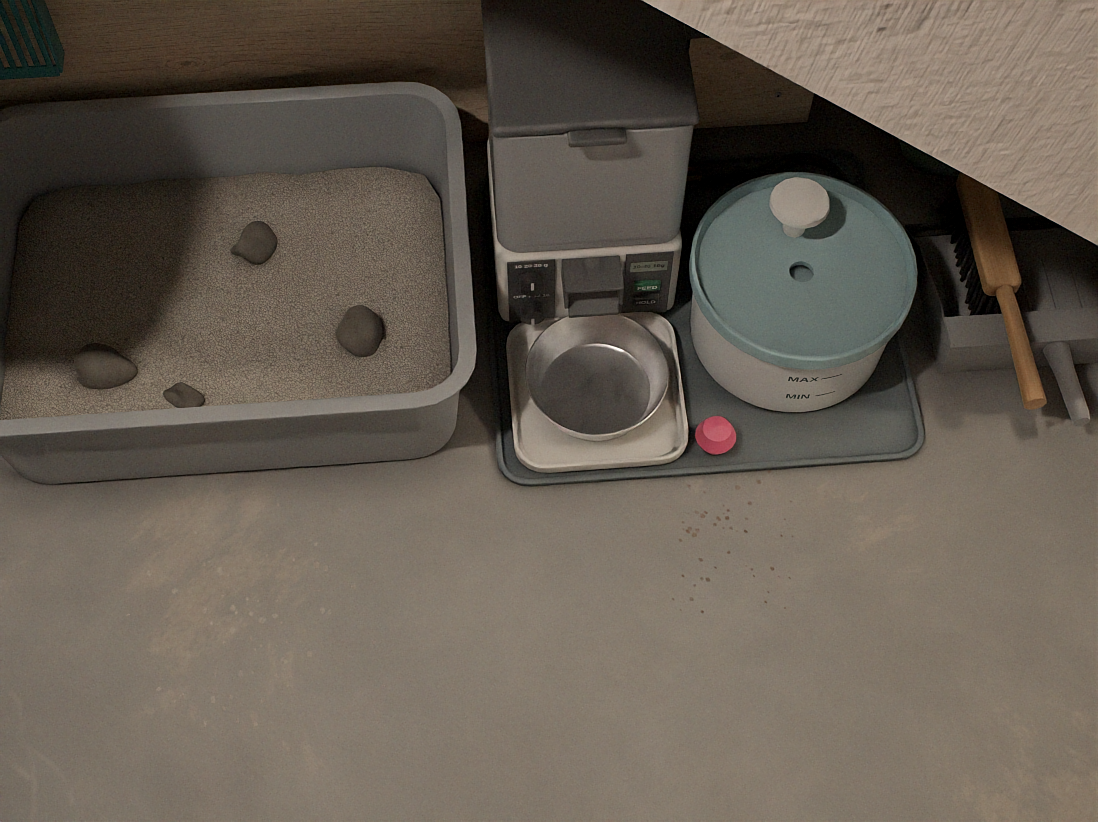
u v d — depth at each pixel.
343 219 1.606
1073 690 1.415
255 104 1.548
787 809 1.361
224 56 1.562
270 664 1.421
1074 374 1.518
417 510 1.496
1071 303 1.615
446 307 1.553
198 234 1.599
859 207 1.532
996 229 1.566
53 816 1.352
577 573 1.466
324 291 1.564
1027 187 1.128
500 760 1.380
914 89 1.021
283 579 1.461
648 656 1.427
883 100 1.029
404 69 1.600
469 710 1.401
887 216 1.516
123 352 1.529
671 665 1.423
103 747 1.382
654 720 1.398
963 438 1.540
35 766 1.373
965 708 1.406
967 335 1.538
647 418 1.536
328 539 1.481
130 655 1.423
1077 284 1.625
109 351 1.506
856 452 1.528
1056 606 1.455
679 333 1.592
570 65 1.353
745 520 1.494
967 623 1.446
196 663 1.420
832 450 1.528
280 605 1.448
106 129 1.559
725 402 1.553
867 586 1.463
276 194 1.623
